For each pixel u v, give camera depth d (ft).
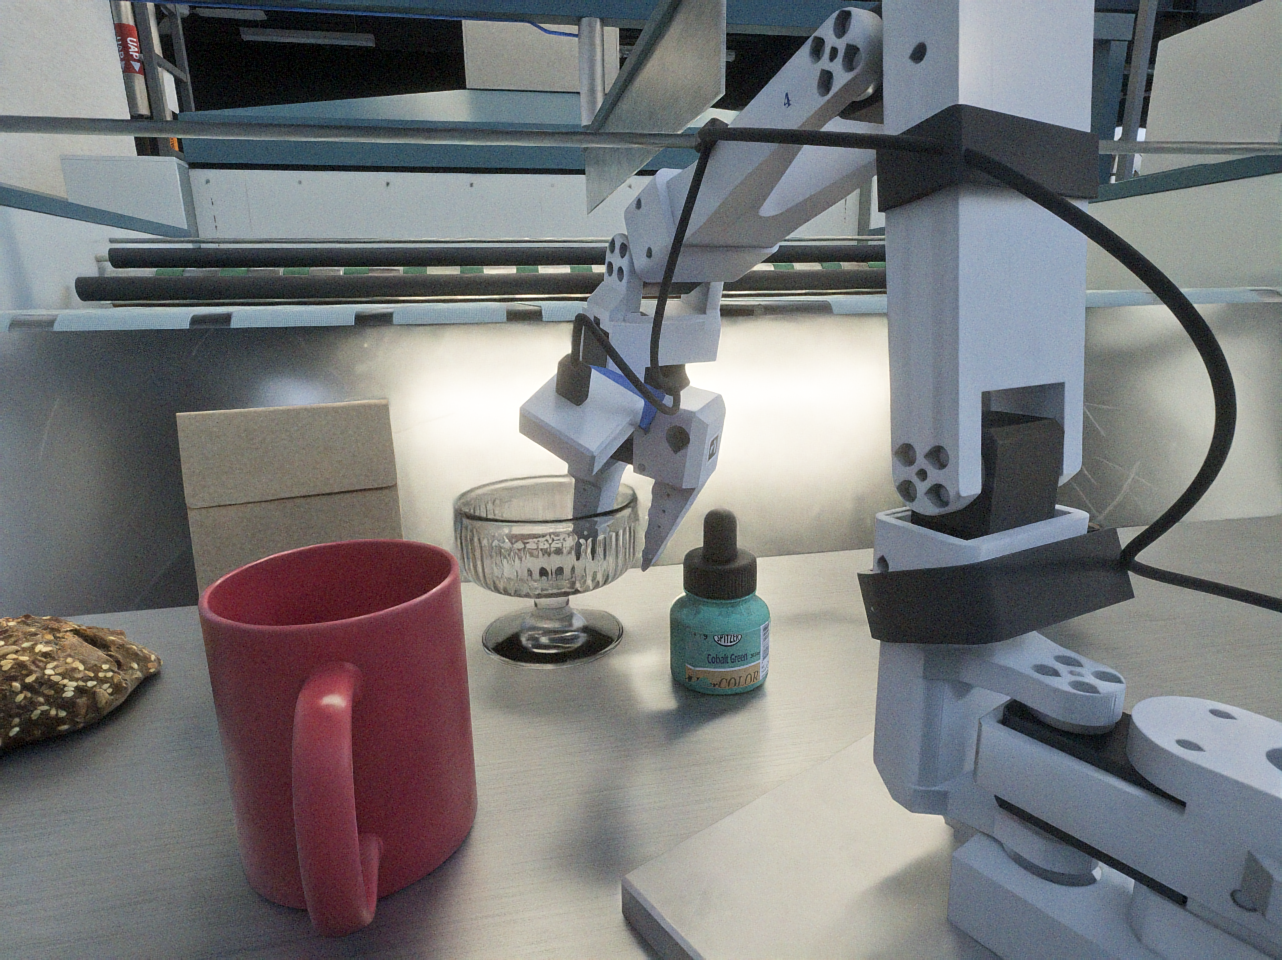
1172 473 2.128
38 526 1.672
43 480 1.771
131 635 1.425
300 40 24.431
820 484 1.977
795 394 2.258
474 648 1.342
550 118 9.465
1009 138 0.573
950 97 0.565
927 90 0.582
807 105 0.693
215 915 0.771
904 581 0.656
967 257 0.582
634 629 1.406
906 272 0.621
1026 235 0.615
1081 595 0.637
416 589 0.946
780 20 5.753
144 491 1.771
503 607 1.518
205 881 0.816
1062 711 0.609
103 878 0.825
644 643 1.349
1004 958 0.648
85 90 9.847
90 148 9.863
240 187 8.963
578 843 0.859
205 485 1.092
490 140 2.656
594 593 1.581
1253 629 1.367
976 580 0.600
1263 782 0.500
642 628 1.410
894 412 0.652
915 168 0.582
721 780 0.965
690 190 0.833
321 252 6.761
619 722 1.100
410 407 2.070
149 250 6.520
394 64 28.374
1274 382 2.518
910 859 0.762
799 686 1.192
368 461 1.174
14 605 1.524
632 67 3.977
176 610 1.536
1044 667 0.646
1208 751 0.533
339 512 1.164
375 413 1.186
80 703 1.089
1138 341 2.645
